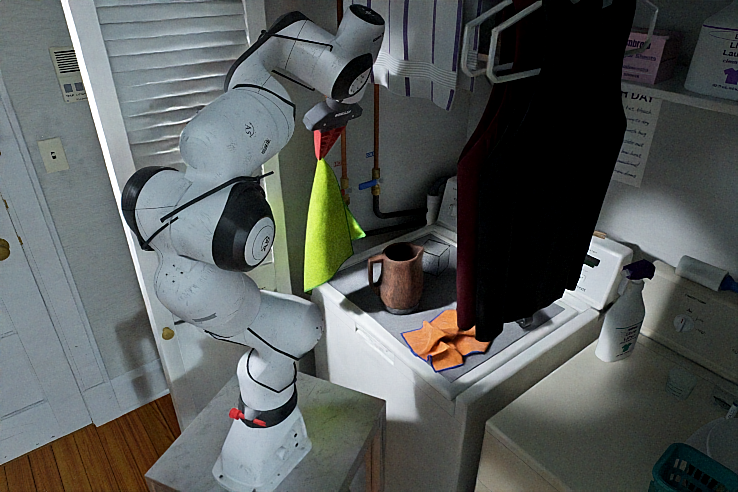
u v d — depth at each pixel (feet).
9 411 6.602
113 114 3.475
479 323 3.179
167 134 3.741
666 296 4.385
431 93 3.549
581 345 4.857
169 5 3.413
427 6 3.297
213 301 2.407
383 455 4.389
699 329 4.215
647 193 4.943
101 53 3.284
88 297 6.599
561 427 3.685
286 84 4.709
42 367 6.599
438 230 6.168
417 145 6.078
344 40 2.938
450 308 4.846
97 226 6.308
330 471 3.552
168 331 4.338
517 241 3.048
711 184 4.471
